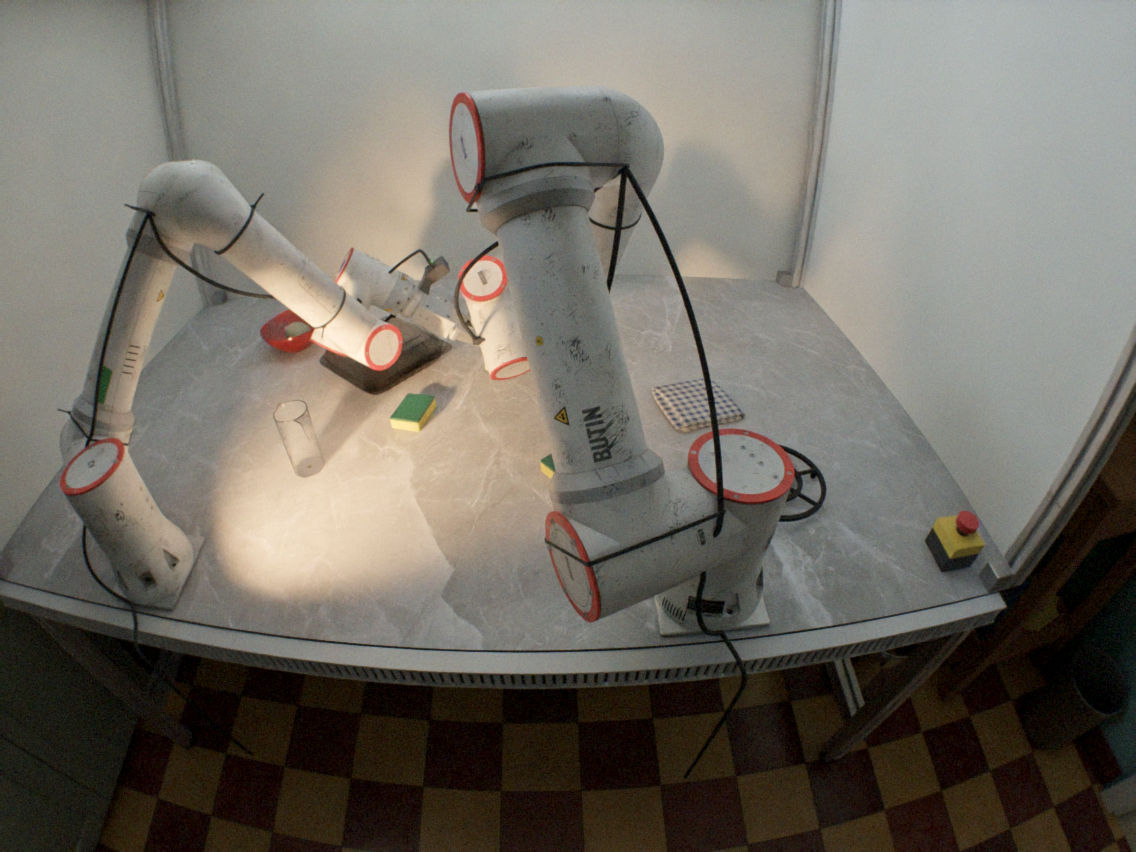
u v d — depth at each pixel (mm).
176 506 783
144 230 571
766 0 1025
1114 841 737
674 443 936
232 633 611
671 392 1030
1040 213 571
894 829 970
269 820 992
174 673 1109
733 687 1371
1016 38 508
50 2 557
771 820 1051
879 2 832
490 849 1015
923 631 631
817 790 1099
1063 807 871
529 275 485
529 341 506
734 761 1194
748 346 1209
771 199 1376
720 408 991
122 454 557
